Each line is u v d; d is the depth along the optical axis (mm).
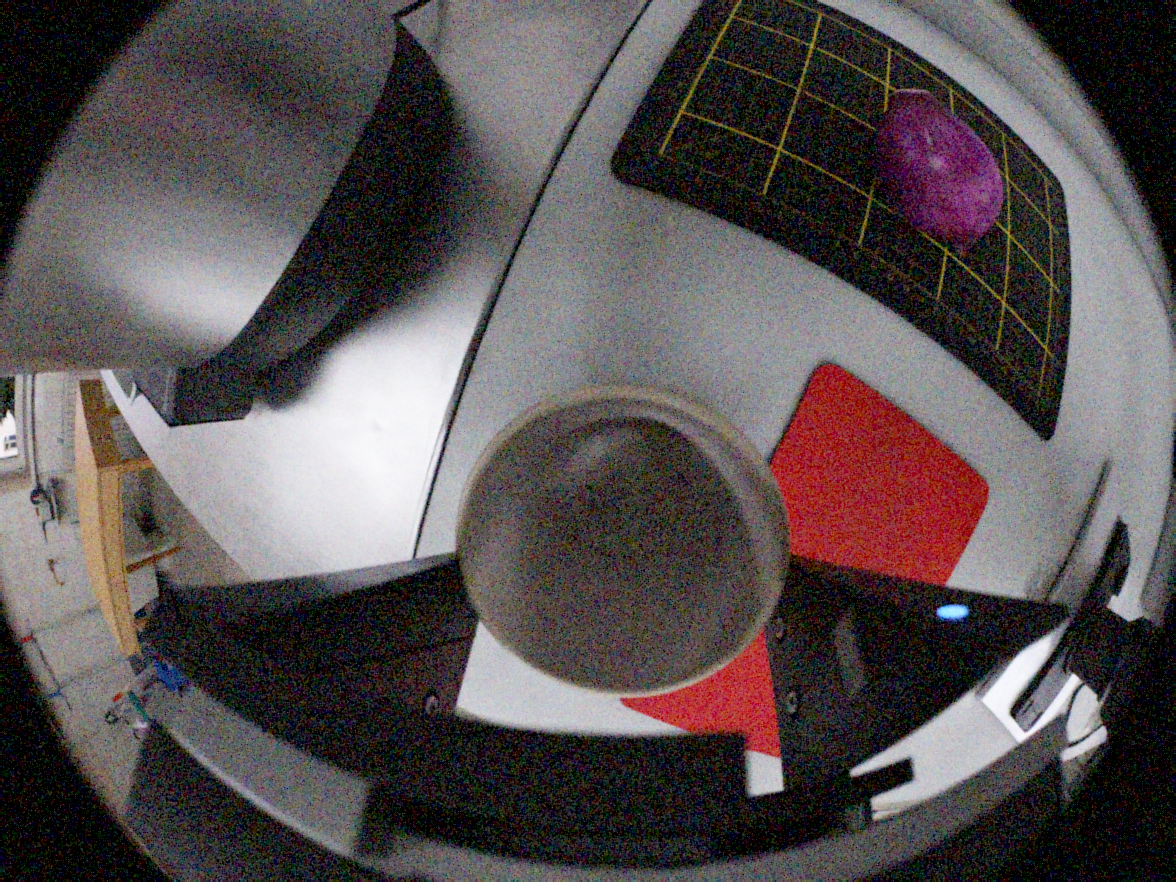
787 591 90
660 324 174
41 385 605
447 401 193
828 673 61
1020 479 142
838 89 138
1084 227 99
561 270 178
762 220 158
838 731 51
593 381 181
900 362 155
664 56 156
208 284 102
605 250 174
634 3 153
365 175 135
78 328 54
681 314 172
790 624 85
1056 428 132
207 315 114
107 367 89
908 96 97
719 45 147
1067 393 127
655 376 176
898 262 147
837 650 59
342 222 140
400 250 191
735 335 169
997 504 147
